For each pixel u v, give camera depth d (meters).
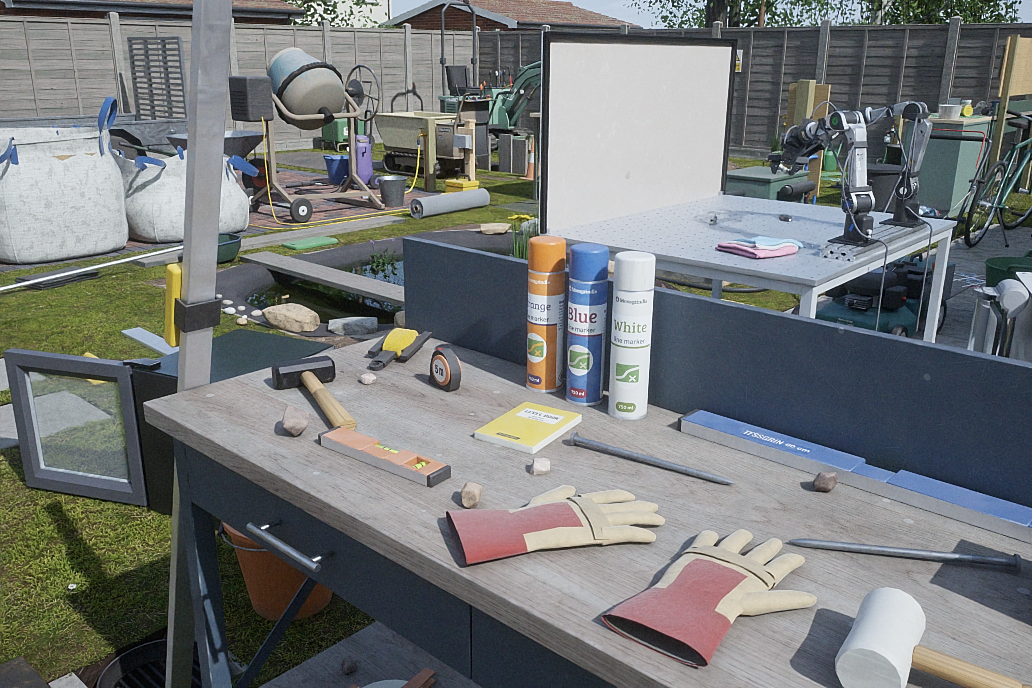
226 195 7.106
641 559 1.048
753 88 12.686
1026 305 2.112
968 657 0.881
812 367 1.297
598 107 3.484
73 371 2.795
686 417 1.404
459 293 1.774
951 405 1.176
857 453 1.280
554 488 1.218
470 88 14.035
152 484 2.823
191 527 1.558
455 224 7.746
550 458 1.309
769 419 1.364
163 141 10.320
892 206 7.286
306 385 1.533
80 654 2.190
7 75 10.635
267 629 2.280
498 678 1.062
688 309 1.419
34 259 6.165
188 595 1.822
